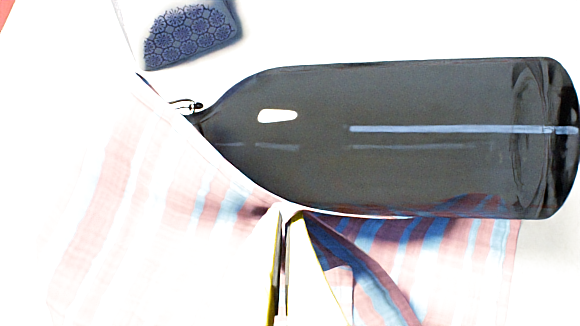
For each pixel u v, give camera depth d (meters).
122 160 0.179
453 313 0.184
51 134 0.219
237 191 0.160
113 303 0.177
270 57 0.238
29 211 0.202
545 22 0.252
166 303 0.181
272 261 0.096
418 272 0.191
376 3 0.255
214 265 0.191
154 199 0.186
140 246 0.190
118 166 0.181
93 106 0.225
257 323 0.076
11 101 0.227
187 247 0.193
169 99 0.227
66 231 0.179
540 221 0.202
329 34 0.245
